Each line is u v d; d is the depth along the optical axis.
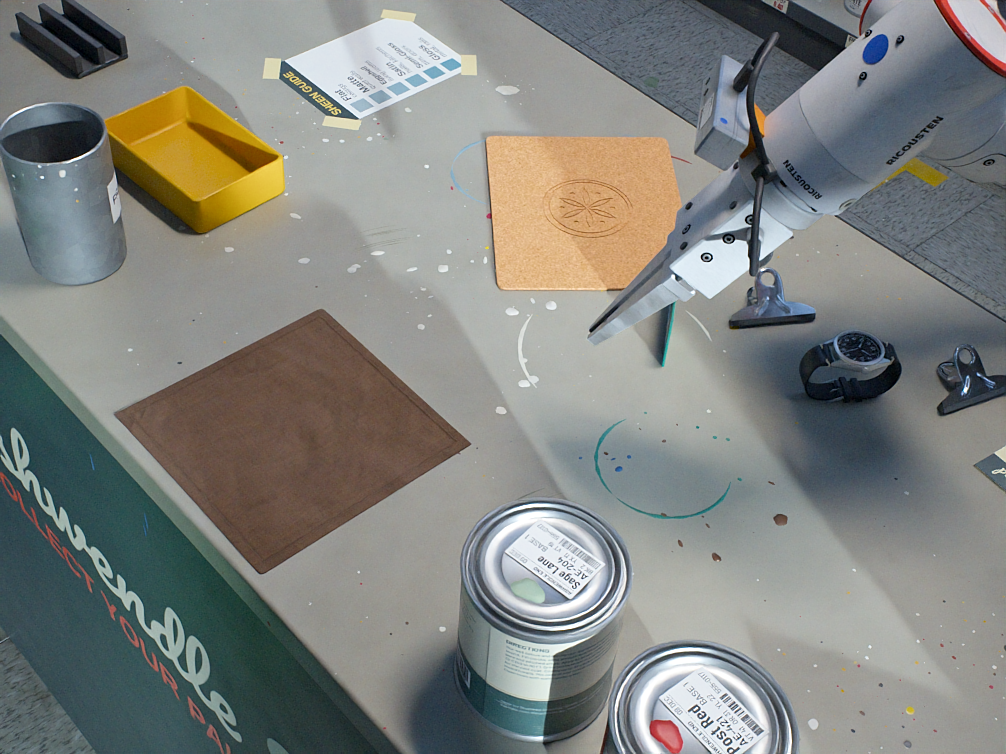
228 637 1.139
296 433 1.088
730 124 0.860
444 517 1.039
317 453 1.075
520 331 1.182
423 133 1.369
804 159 0.867
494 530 0.879
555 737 0.913
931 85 0.816
